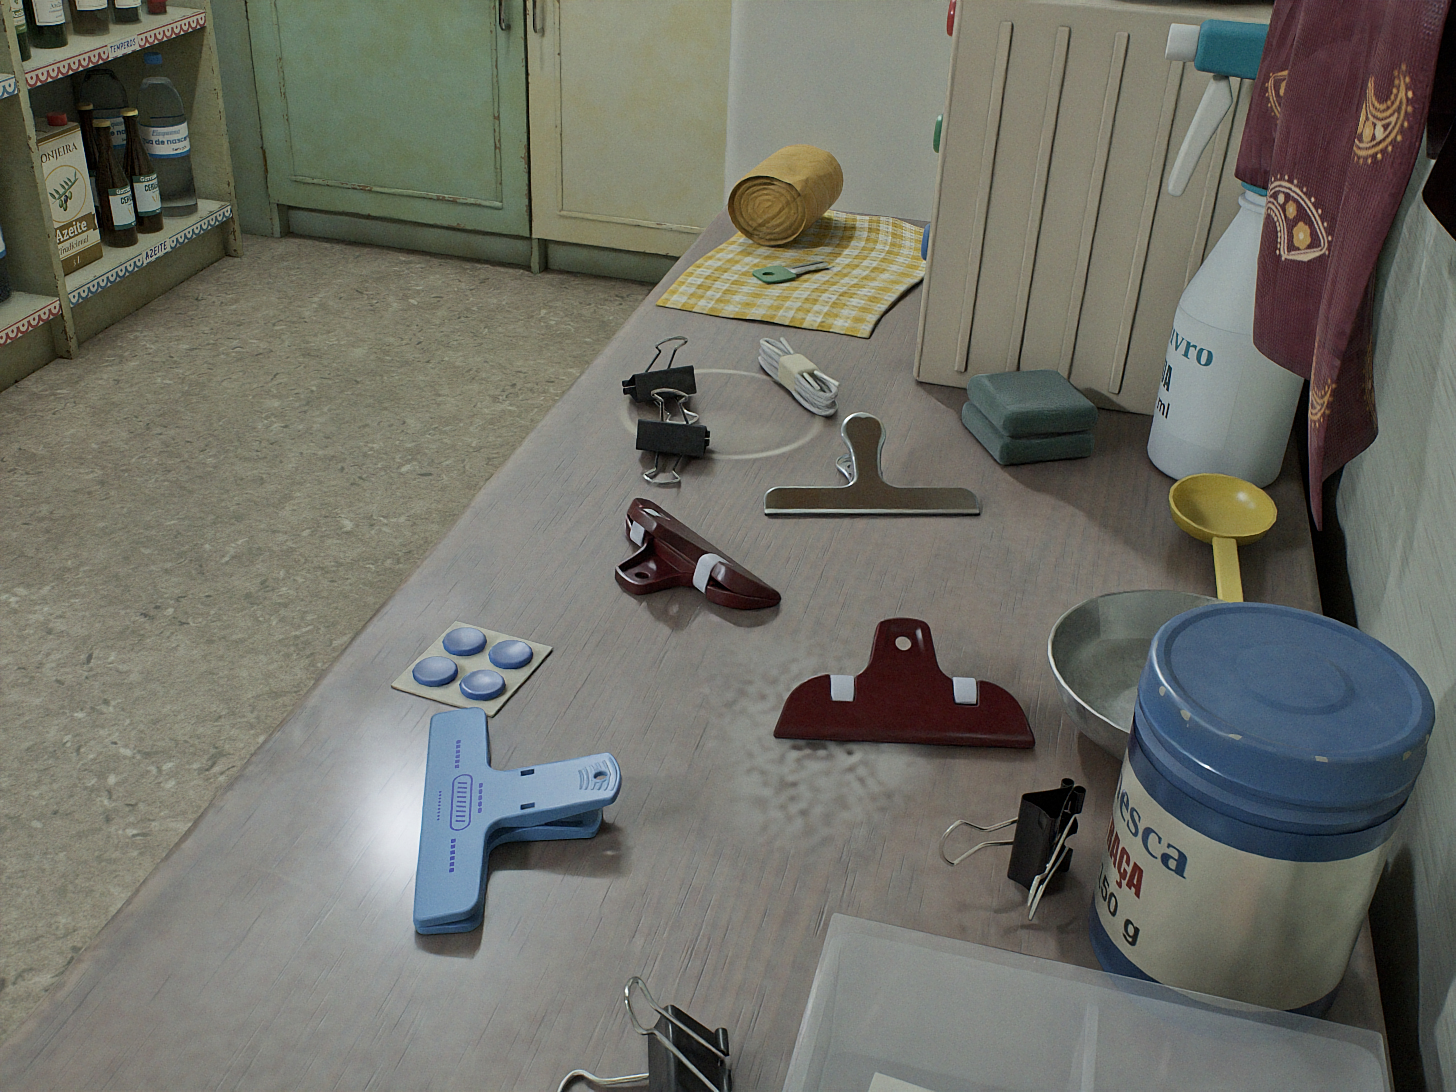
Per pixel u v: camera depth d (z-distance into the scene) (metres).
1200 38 0.617
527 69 2.888
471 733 0.502
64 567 2.066
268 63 3.009
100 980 0.416
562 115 2.901
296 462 2.356
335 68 2.976
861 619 0.588
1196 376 0.671
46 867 1.567
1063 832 0.451
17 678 1.845
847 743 0.520
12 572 2.050
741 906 0.450
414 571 0.606
